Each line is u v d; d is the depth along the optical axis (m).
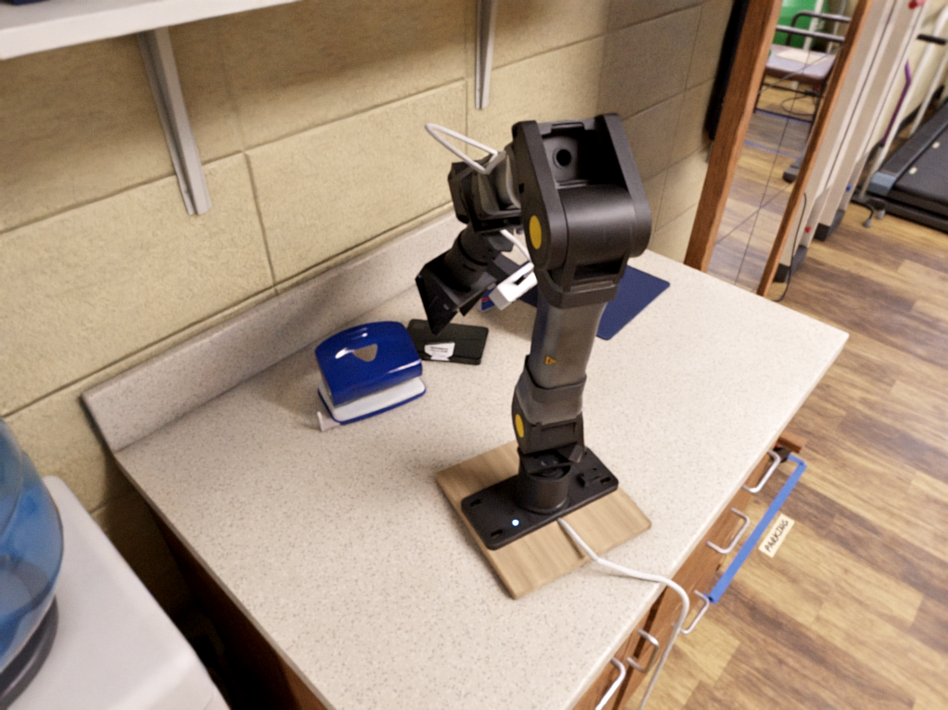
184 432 0.869
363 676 0.628
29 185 0.641
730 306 1.114
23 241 0.660
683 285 1.161
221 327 0.883
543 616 0.679
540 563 0.712
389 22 0.876
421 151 1.033
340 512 0.775
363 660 0.640
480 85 1.060
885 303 2.732
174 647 0.582
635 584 0.709
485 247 0.800
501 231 0.778
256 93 0.779
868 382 2.344
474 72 1.042
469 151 1.120
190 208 0.779
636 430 0.886
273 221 0.882
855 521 1.876
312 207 0.921
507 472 0.809
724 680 1.524
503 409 0.913
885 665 1.553
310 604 0.685
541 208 0.494
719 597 1.687
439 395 0.933
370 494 0.796
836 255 3.027
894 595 1.696
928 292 2.803
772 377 0.975
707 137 1.873
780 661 1.559
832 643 1.595
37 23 0.388
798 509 1.907
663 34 1.428
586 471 0.788
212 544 0.738
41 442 0.773
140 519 0.941
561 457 0.729
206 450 0.846
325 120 0.871
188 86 0.715
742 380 0.968
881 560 1.777
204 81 0.726
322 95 0.850
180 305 0.833
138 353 0.818
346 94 0.877
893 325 2.613
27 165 0.632
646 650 1.182
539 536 0.738
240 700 1.362
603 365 0.989
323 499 0.789
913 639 1.603
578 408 0.668
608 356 1.006
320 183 0.913
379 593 0.696
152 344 0.828
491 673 0.633
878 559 1.780
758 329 1.065
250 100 0.778
